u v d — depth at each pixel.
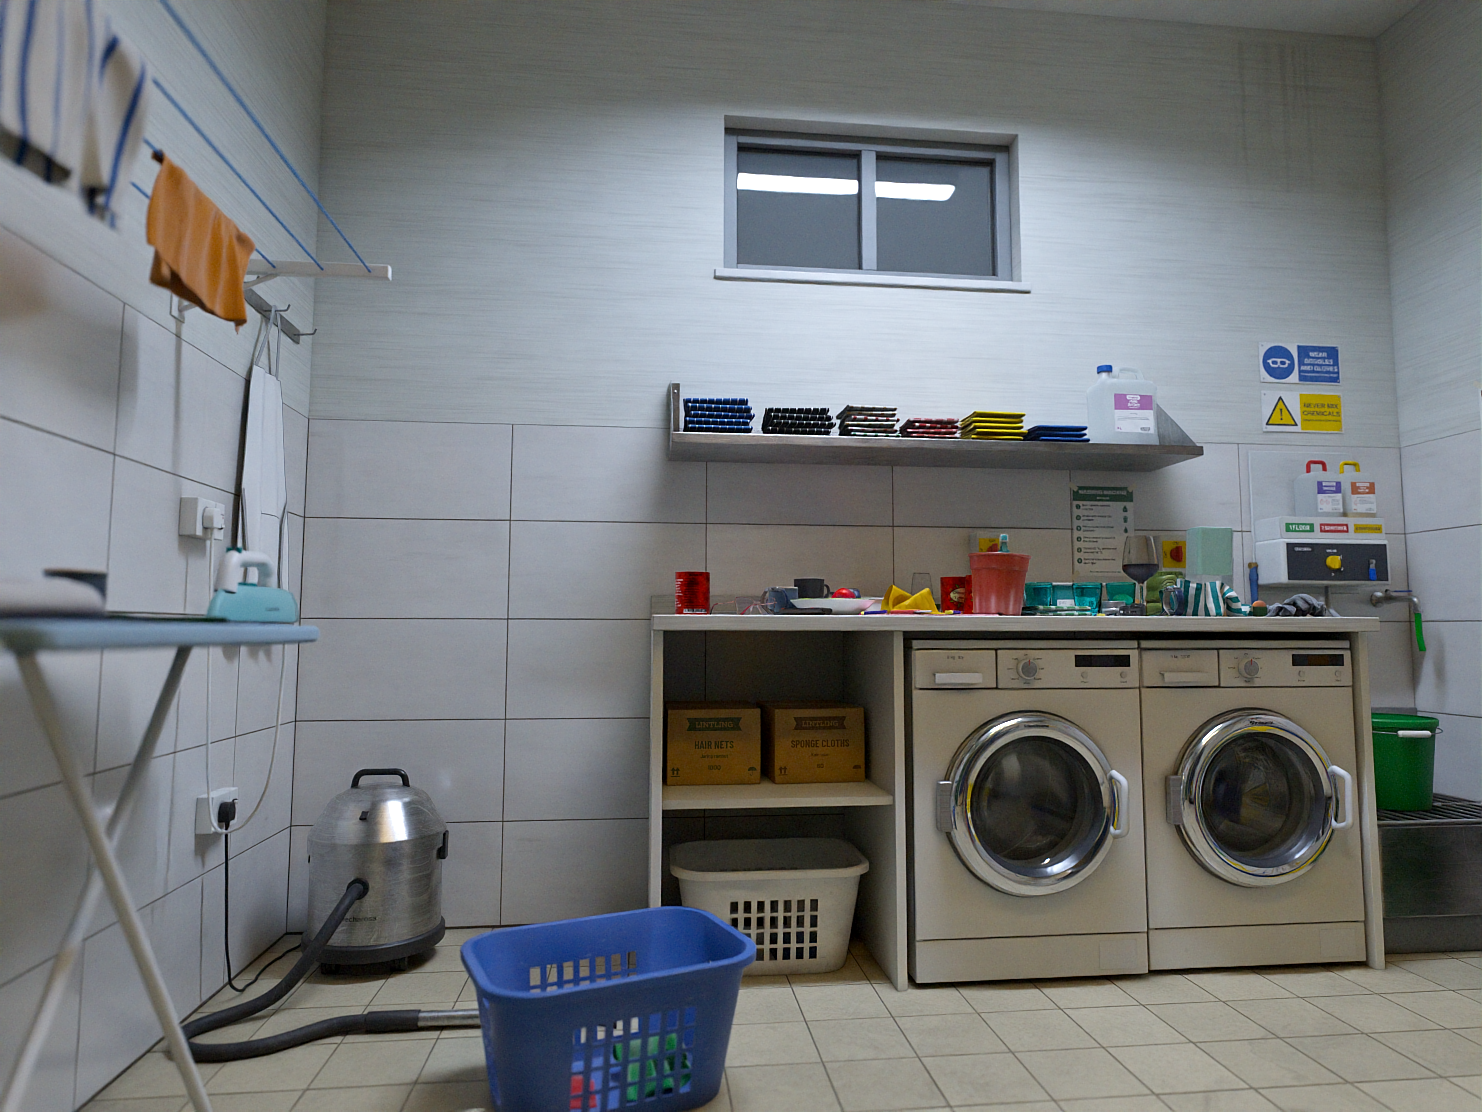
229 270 1.784
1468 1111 1.691
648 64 3.007
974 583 2.440
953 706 2.326
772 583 2.907
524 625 2.809
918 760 2.303
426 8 2.937
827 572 2.931
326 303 2.822
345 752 2.717
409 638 2.766
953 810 2.262
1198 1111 1.690
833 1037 1.994
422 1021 2.019
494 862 2.739
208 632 1.219
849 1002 2.181
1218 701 2.430
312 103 2.789
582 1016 1.583
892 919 2.302
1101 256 3.134
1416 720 2.665
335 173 2.859
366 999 2.195
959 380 3.037
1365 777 2.440
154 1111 1.683
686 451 2.741
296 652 2.713
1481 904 2.533
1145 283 3.144
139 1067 1.852
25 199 1.509
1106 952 2.318
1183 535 3.005
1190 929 2.370
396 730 2.739
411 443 2.816
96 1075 1.736
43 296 1.557
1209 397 3.136
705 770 2.467
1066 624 2.332
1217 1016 2.106
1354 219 3.259
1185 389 3.128
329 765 2.709
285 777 2.640
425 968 2.396
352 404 2.805
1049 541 3.025
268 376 2.444
